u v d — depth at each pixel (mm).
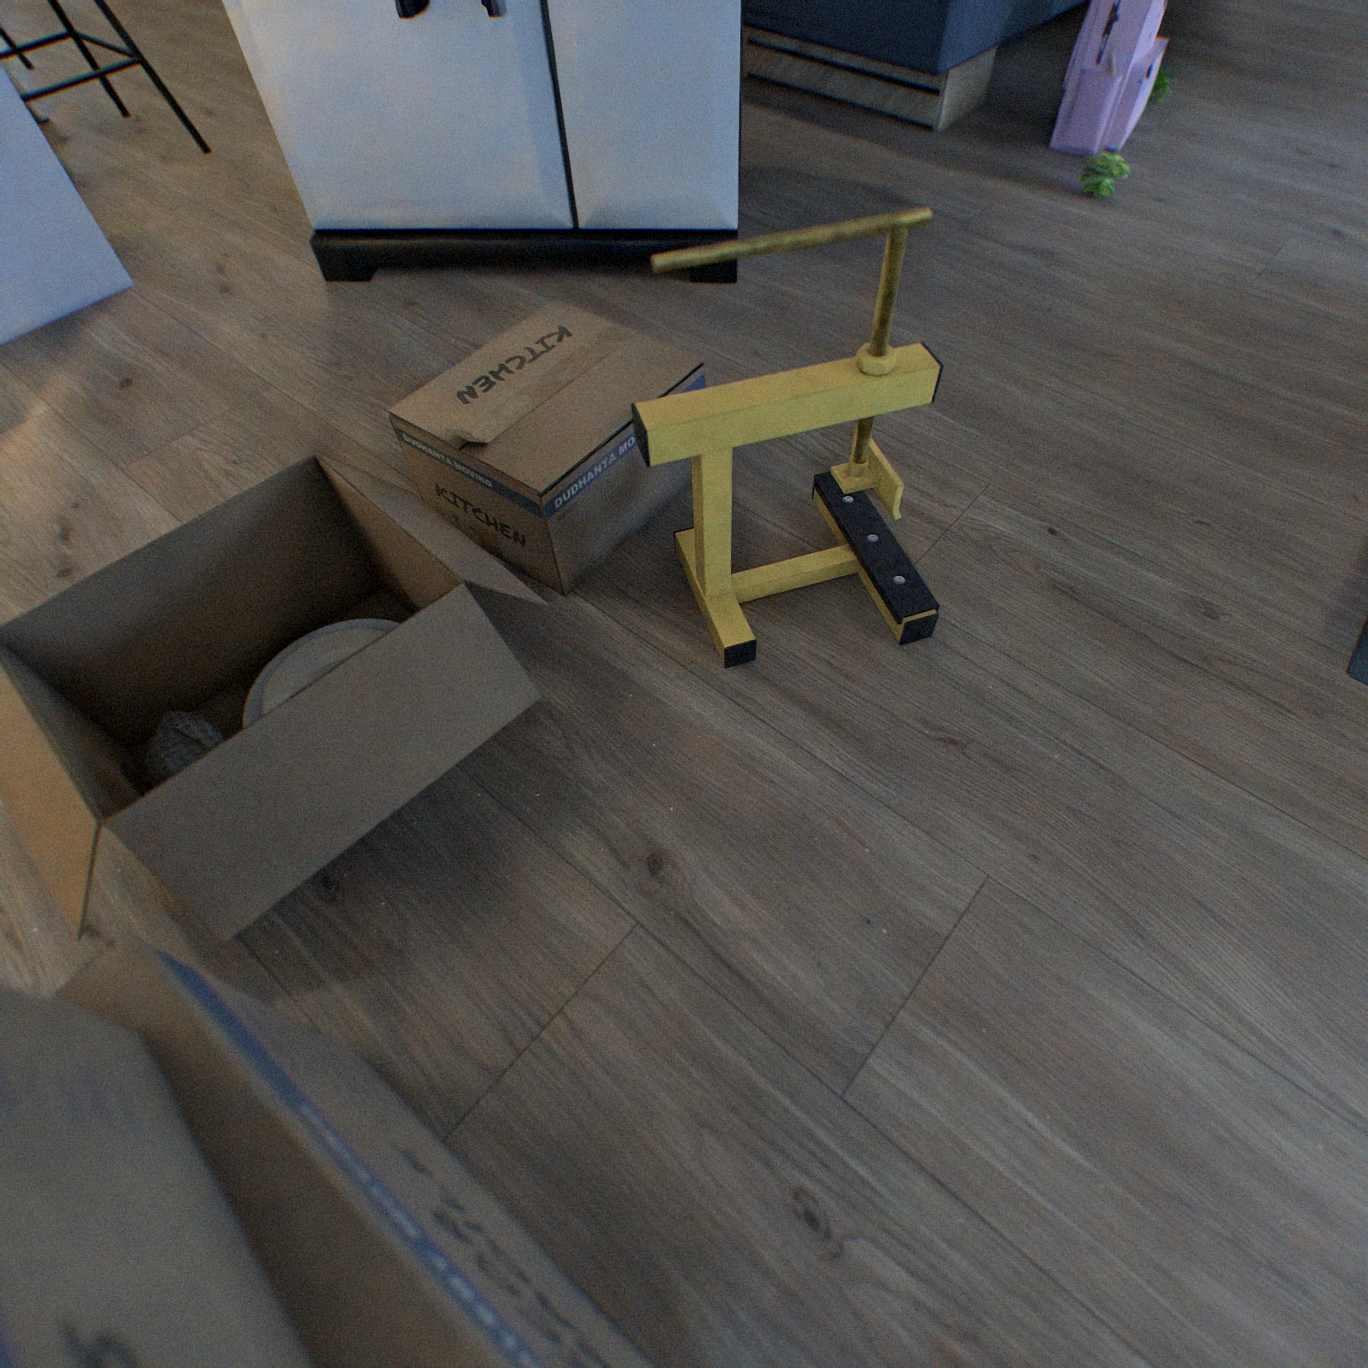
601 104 1451
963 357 1546
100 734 962
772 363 1542
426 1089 816
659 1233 742
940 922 909
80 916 759
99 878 952
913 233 1833
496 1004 864
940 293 1681
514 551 1197
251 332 1632
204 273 1775
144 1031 478
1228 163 2036
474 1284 473
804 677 1110
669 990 870
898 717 1070
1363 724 1054
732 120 1481
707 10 1331
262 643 1105
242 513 976
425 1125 786
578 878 945
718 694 1095
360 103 1462
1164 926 902
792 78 2313
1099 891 927
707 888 936
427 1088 816
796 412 922
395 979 880
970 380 1503
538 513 1071
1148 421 1427
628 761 1036
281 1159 439
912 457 1376
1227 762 1023
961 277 1718
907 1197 756
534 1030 848
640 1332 700
